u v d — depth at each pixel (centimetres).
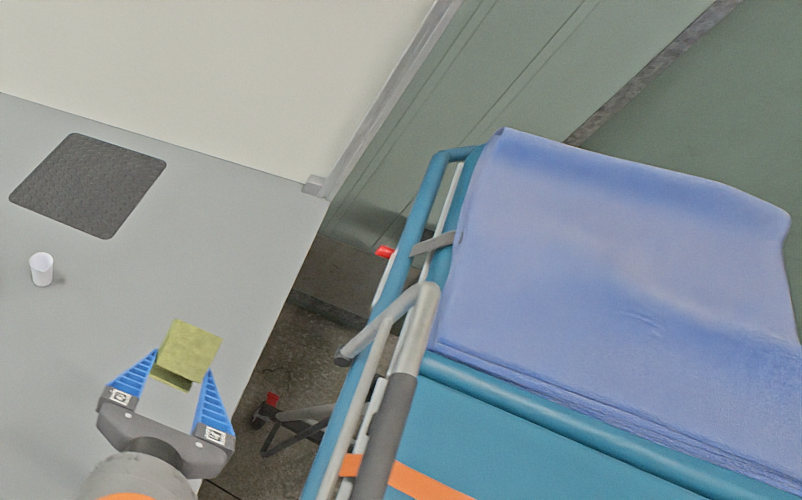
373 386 74.1
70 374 94.0
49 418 89.0
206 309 100.6
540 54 98.0
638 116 100.9
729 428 57.6
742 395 59.8
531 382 63.2
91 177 127.6
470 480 57.9
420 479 58.2
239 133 120.1
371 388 73.9
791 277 105.3
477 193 83.2
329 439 68.2
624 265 70.0
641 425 59.0
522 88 103.6
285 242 109.7
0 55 144.6
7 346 98.9
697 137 98.2
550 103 102.7
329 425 70.1
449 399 63.9
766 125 91.8
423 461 59.5
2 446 86.5
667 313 64.4
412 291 60.0
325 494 52.9
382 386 72.1
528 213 79.5
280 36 98.9
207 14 103.5
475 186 84.2
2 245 115.8
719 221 75.2
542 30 95.5
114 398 46.0
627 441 59.3
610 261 69.7
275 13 96.3
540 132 107.2
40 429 87.9
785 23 82.5
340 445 56.0
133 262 109.6
